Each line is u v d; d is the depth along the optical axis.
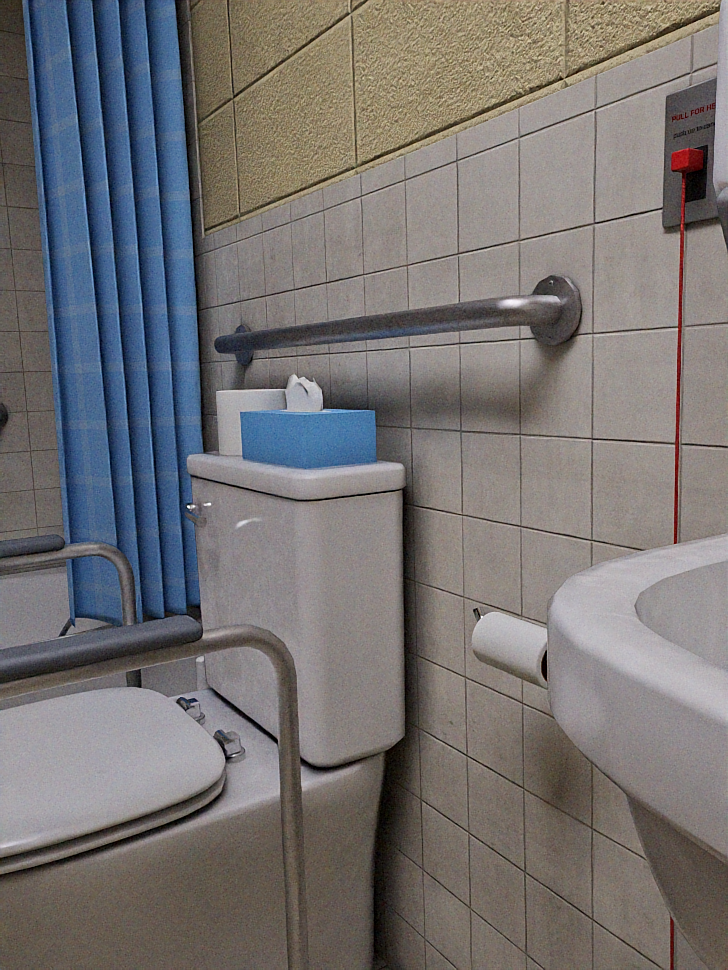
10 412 2.292
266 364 1.506
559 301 0.883
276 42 1.368
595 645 0.310
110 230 1.572
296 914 0.977
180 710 1.234
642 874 0.883
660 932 0.871
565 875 0.981
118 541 1.697
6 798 0.987
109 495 1.622
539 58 0.896
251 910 1.124
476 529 1.053
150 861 0.990
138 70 1.604
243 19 1.456
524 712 1.012
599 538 0.883
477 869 1.125
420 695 1.197
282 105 1.372
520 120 0.919
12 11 2.206
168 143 1.651
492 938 1.113
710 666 0.284
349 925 1.251
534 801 1.013
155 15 1.627
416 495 1.155
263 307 1.493
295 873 0.970
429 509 1.133
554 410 0.919
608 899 0.928
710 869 0.291
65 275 1.627
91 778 1.027
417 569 1.171
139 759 1.072
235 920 1.115
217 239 1.630
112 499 1.617
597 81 0.828
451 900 1.184
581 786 0.944
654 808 0.280
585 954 0.968
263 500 1.145
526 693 1.005
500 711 1.050
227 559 1.278
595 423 0.871
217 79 1.569
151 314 1.675
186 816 1.027
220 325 1.661
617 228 0.824
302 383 1.180
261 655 1.209
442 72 1.030
